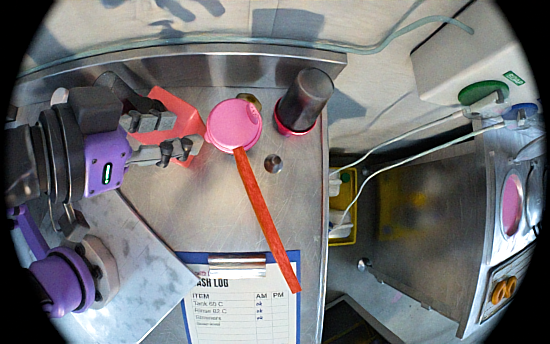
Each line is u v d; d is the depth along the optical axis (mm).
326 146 445
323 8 251
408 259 898
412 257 872
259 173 432
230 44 328
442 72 250
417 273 817
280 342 394
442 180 740
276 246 222
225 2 241
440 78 256
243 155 228
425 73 287
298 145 447
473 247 545
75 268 259
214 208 416
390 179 1111
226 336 383
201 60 340
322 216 431
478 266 491
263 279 407
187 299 384
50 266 217
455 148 671
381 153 1295
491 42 154
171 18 258
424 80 291
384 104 563
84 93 118
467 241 577
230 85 438
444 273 658
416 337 1334
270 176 434
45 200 361
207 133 327
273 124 446
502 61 155
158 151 182
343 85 476
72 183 109
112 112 132
